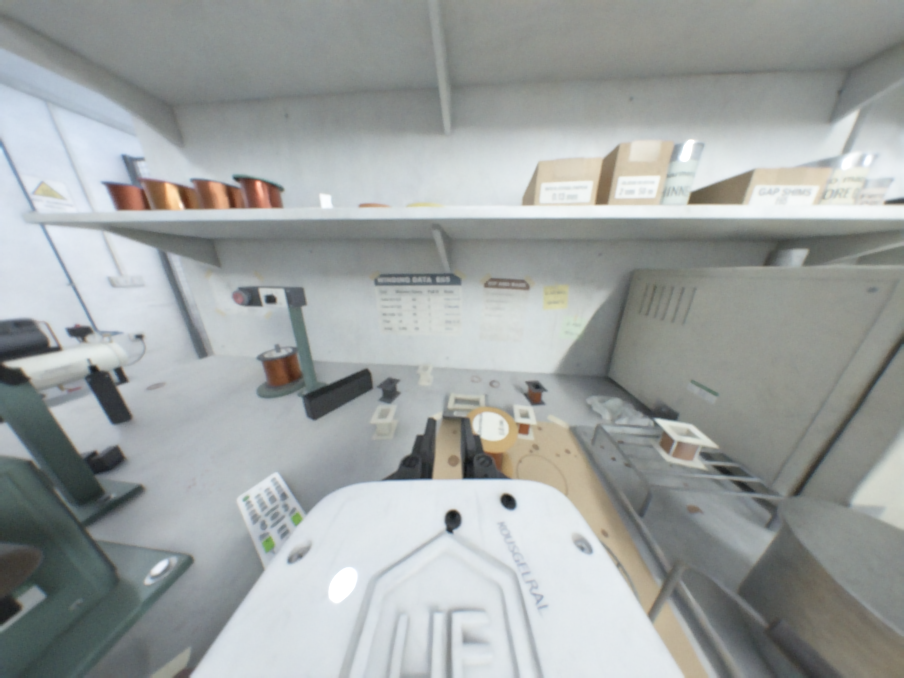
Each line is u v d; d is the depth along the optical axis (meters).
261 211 0.370
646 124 0.459
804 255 0.332
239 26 0.355
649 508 0.278
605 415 0.459
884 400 0.201
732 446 0.318
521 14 0.334
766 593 0.172
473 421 0.324
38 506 0.155
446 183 0.529
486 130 0.489
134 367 1.709
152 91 0.488
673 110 0.448
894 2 0.303
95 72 0.421
